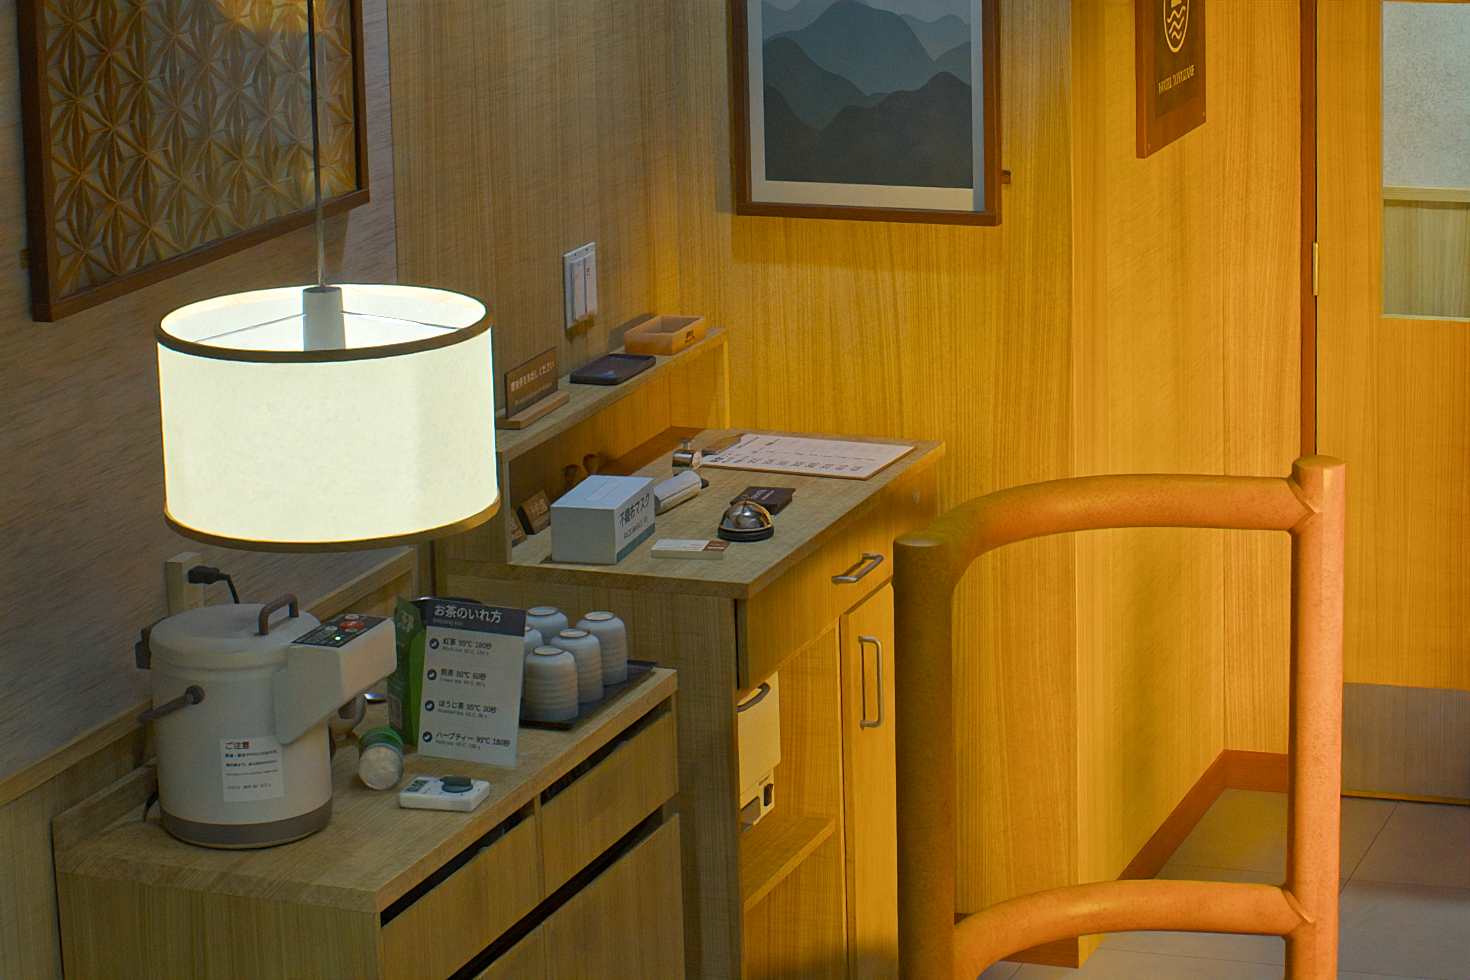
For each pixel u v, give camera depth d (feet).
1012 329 20.987
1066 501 18.549
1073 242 20.809
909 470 20.283
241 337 11.682
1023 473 21.090
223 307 11.626
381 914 15.975
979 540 18.022
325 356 10.815
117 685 15.764
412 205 18.319
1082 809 21.351
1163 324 22.673
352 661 15.079
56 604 15.288
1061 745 21.258
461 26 18.776
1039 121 20.765
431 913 15.282
